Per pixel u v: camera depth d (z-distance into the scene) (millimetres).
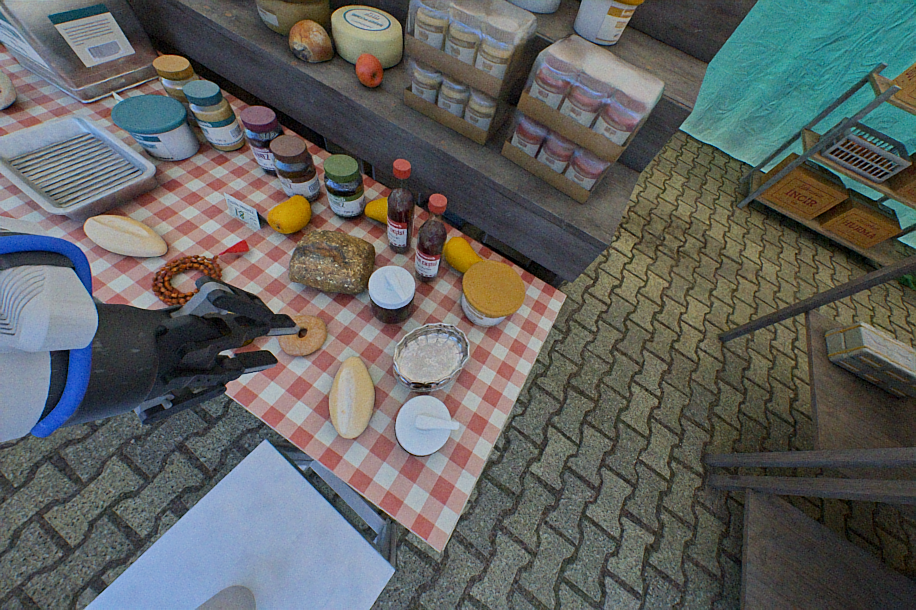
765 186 2299
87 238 621
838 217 2258
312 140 1834
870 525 1411
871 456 914
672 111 663
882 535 1398
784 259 2265
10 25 661
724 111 2636
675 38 799
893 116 2217
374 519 971
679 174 2556
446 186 757
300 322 598
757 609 1012
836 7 2023
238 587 557
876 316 2144
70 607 862
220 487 626
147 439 1070
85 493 976
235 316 268
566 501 1223
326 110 782
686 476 1360
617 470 1318
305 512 633
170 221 673
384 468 526
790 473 1459
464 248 712
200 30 810
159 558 562
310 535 617
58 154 684
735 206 2484
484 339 678
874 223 2180
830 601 1064
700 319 1822
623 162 785
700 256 2100
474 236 1802
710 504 1321
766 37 2246
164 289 584
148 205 681
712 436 1479
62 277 144
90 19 722
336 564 604
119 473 1014
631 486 1299
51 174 670
